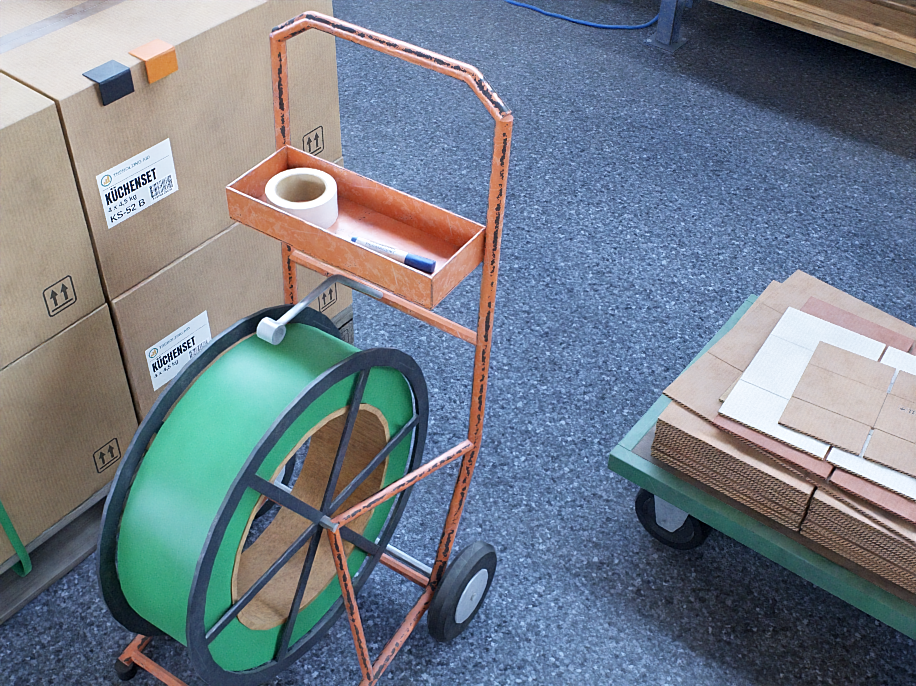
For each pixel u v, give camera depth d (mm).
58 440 1983
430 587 2016
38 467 1972
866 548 1903
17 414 1876
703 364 2132
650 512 2234
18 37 1798
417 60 1538
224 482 1544
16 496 1960
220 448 1564
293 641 1900
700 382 2096
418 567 2071
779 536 1975
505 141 1522
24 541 2031
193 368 1622
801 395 2031
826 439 1953
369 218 1730
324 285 1671
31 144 1658
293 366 1651
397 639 1965
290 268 1930
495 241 1629
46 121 1662
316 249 1648
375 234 1701
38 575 2139
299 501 1684
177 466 1574
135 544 1605
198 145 1934
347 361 1637
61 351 1894
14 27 1824
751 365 2097
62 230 1778
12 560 2025
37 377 1876
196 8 1887
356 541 1925
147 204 1900
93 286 1888
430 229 1696
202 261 2073
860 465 1921
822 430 1969
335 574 1933
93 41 1796
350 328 2593
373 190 1718
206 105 1906
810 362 2096
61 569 2152
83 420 2013
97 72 1717
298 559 1949
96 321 1930
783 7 3580
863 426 1978
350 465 1970
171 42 1798
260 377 1628
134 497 1595
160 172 1890
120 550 1626
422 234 1703
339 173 1740
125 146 1804
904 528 1853
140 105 1792
